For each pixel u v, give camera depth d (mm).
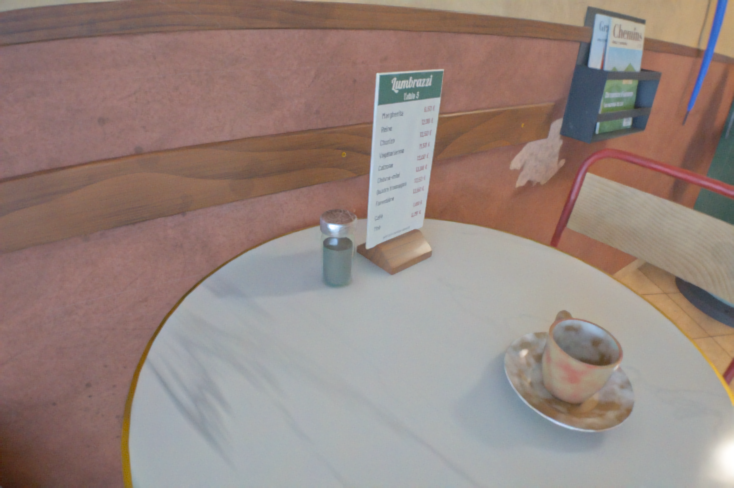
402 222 543
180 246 560
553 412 326
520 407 347
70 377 545
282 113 559
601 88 865
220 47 476
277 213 626
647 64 1113
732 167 1963
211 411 332
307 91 566
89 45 398
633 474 287
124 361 585
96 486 652
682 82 1335
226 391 351
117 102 439
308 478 287
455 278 518
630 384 347
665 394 356
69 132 423
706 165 2015
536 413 341
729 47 1550
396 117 455
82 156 442
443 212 858
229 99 510
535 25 760
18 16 345
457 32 662
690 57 1295
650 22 1030
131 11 403
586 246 1409
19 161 405
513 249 588
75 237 474
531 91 849
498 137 828
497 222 996
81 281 500
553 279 523
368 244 516
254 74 514
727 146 1954
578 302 482
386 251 521
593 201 810
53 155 423
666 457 298
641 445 310
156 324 590
